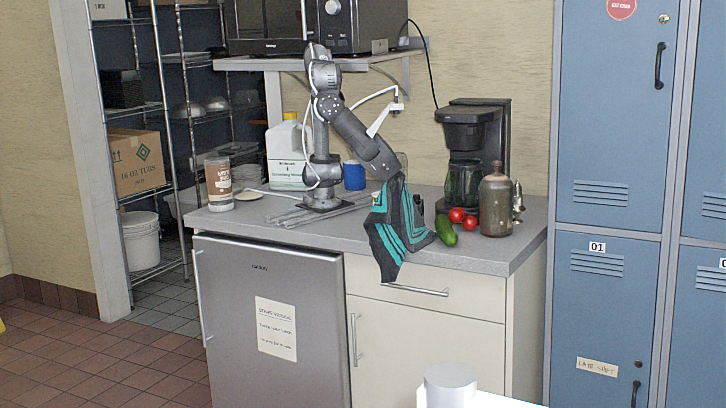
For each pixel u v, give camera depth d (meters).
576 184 1.784
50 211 3.614
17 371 3.144
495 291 1.761
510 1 2.127
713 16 1.524
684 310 1.731
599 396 1.908
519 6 2.117
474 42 2.219
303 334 2.083
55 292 3.785
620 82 1.665
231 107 4.936
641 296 1.776
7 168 3.708
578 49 1.694
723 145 1.572
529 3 2.100
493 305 1.775
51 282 3.782
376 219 1.835
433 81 2.327
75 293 3.693
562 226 1.833
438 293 1.798
